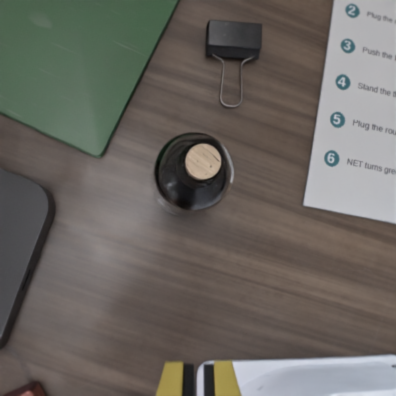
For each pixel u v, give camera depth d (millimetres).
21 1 342
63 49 342
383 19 375
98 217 348
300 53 369
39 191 317
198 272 351
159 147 355
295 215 360
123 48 346
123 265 347
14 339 337
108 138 340
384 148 367
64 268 343
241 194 358
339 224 363
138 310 346
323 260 360
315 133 363
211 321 350
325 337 356
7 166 345
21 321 338
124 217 350
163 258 350
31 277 341
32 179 346
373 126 368
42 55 340
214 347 349
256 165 360
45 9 343
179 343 347
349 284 360
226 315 351
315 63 370
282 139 363
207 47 352
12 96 337
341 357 354
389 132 369
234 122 361
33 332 339
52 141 349
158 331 346
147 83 357
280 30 369
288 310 355
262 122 363
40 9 343
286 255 358
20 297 327
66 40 343
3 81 337
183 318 348
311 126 366
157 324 346
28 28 341
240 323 351
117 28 346
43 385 336
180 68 360
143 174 353
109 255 347
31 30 341
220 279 352
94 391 339
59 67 341
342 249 361
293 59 368
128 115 355
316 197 360
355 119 367
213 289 351
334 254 361
